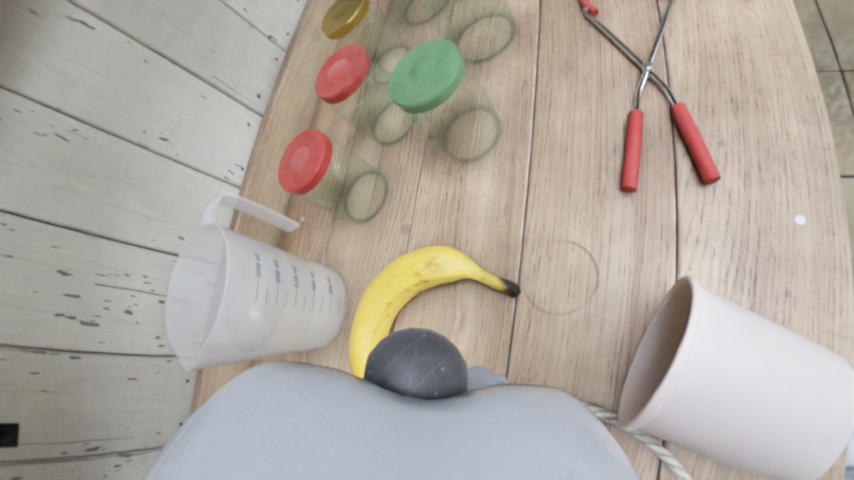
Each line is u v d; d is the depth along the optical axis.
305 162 0.309
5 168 0.217
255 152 0.431
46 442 0.240
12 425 0.213
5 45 0.201
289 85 0.463
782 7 0.218
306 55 0.483
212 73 0.385
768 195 0.205
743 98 0.225
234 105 0.416
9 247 0.224
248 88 0.431
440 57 0.257
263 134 0.435
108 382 0.298
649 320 0.229
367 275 0.370
